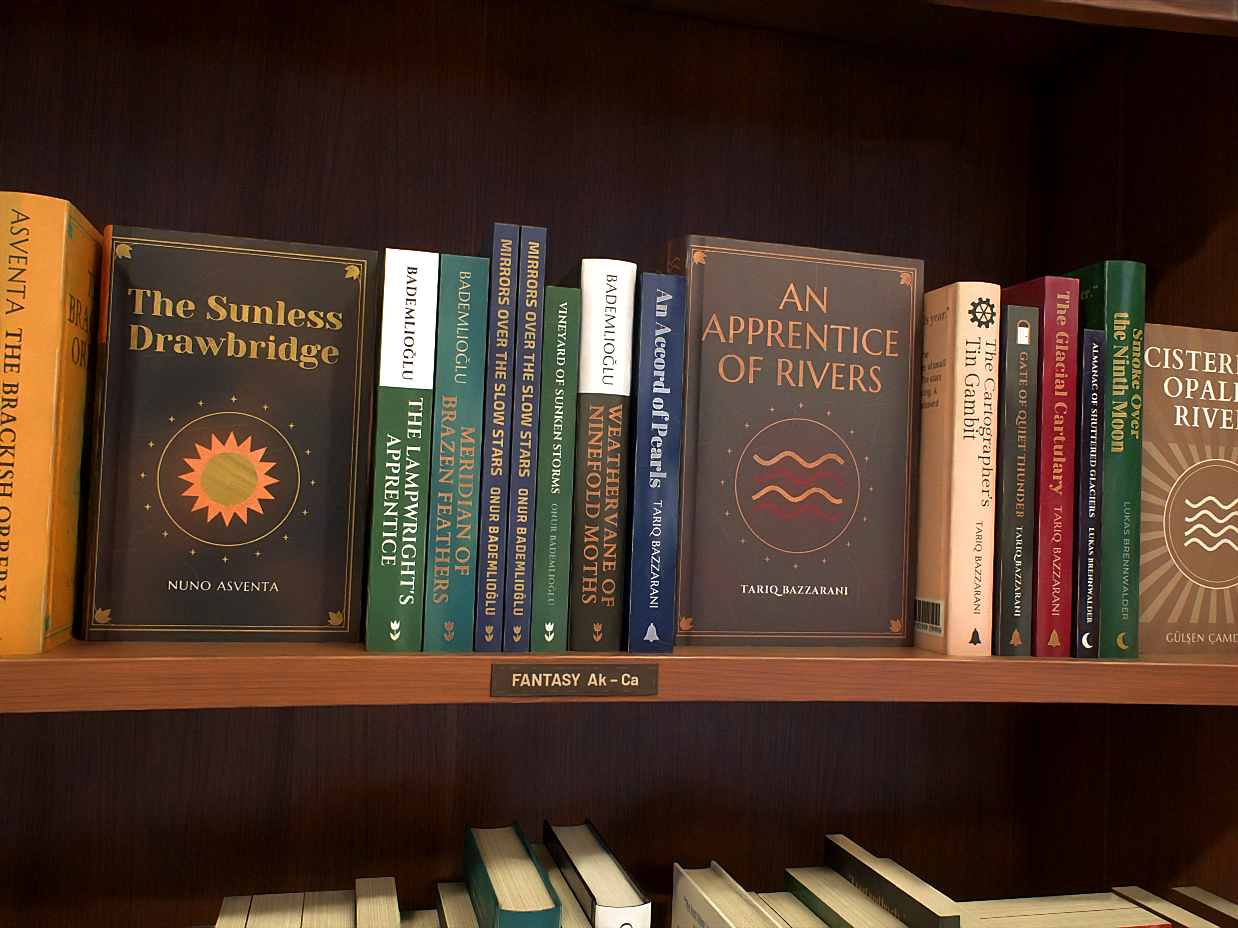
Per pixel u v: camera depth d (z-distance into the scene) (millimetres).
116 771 765
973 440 621
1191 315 802
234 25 799
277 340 565
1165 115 837
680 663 566
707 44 897
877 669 591
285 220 805
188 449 552
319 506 568
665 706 872
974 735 945
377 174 824
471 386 557
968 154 960
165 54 786
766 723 895
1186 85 817
